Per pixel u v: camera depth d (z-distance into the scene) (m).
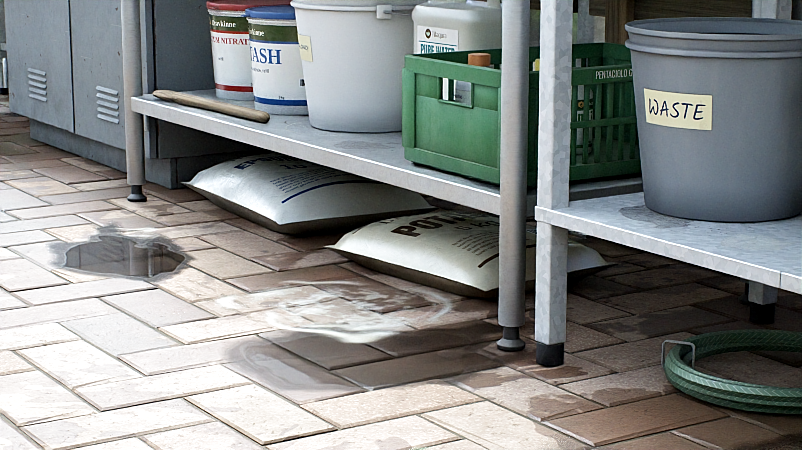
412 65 2.495
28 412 2.042
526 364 2.248
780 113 2.061
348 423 2.001
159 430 1.981
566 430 1.975
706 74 2.047
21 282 2.706
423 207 3.131
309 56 2.865
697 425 1.994
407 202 3.124
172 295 2.638
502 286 2.296
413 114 2.508
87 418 2.019
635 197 2.273
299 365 2.235
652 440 1.938
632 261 2.869
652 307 2.553
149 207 3.342
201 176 3.359
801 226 2.080
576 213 2.162
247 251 2.938
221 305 2.565
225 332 2.406
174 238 3.049
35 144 4.153
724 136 2.064
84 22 3.708
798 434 1.955
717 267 1.922
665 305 2.565
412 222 2.779
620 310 2.547
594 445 1.927
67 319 2.486
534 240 2.664
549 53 2.151
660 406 2.066
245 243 3.004
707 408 2.059
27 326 2.450
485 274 2.549
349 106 2.844
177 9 3.453
